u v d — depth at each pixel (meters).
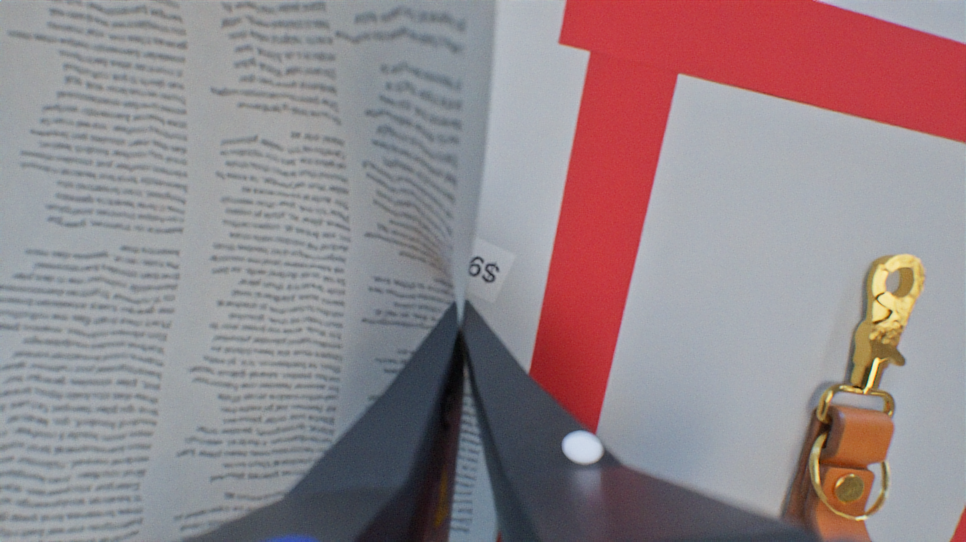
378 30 0.083
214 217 0.114
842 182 0.139
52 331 0.105
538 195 0.127
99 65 0.106
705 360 0.146
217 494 0.114
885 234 0.145
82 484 0.103
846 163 0.138
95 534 0.103
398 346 0.123
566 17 0.118
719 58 0.125
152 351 0.111
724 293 0.142
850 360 0.154
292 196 0.115
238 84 0.109
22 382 0.102
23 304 0.105
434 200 0.086
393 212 0.105
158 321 0.112
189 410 0.112
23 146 0.107
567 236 0.131
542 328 0.136
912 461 0.168
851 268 0.146
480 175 0.069
